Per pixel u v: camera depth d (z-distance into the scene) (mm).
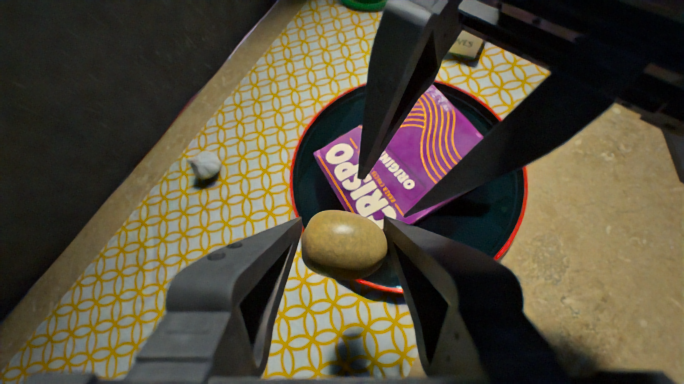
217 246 399
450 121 324
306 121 448
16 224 368
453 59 444
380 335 327
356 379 57
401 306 334
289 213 398
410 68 100
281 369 331
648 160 346
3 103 305
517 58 425
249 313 99
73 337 387
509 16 104
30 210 374
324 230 120
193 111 497
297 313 350
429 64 130
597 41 74
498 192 357
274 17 547
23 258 395
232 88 500
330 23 515
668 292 297
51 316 403
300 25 526
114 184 461
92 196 438
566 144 369
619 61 72
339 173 329
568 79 73
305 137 422
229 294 68
